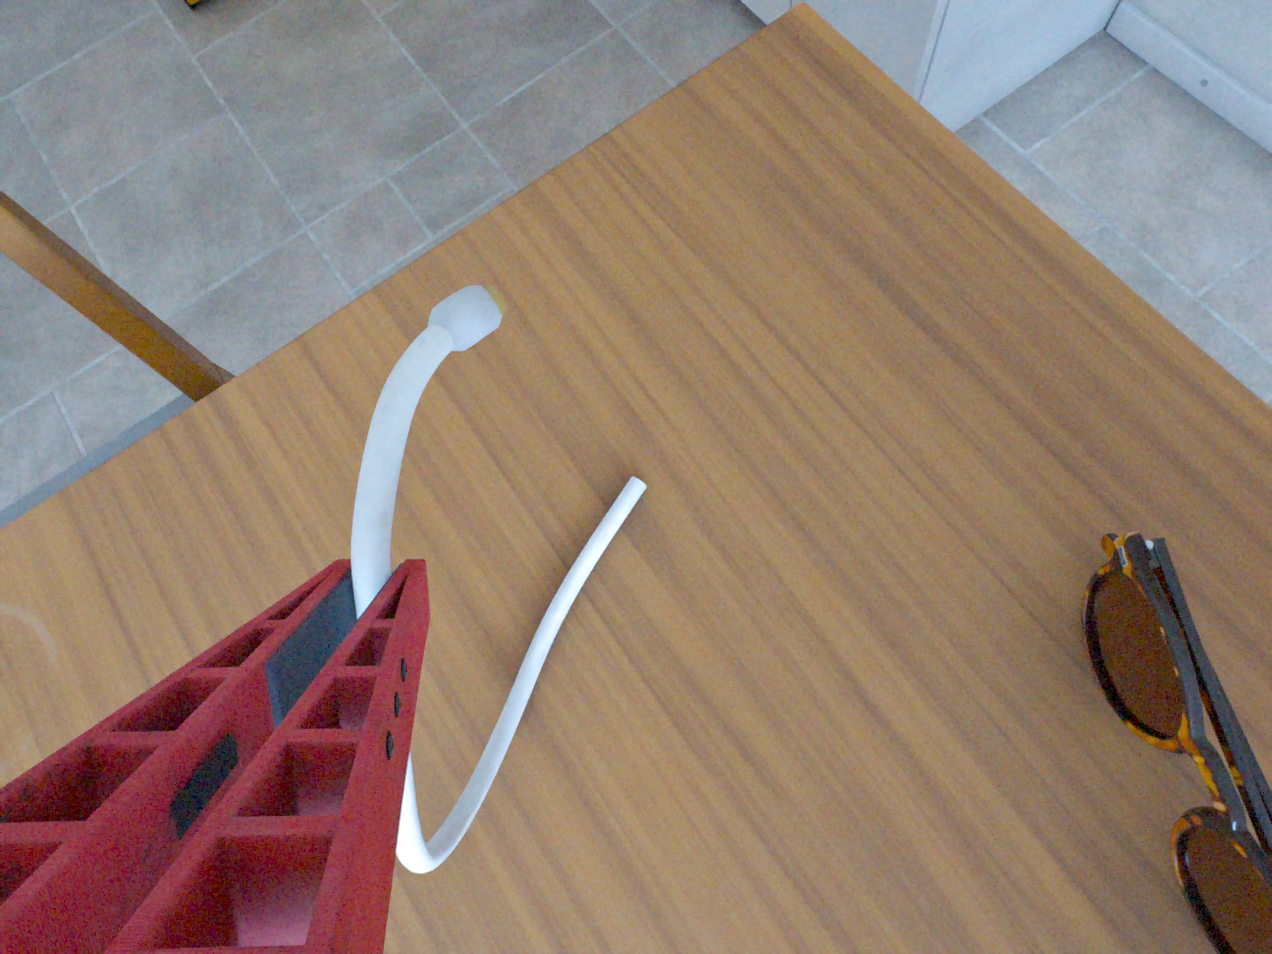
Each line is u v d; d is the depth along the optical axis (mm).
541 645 281
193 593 312
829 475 294
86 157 1433
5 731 304
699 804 265
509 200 352
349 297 1270
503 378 324
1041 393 294
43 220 1399
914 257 318
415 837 184
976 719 262
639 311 326
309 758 93
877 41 1057
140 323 625
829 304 316
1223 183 1140
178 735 92
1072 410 290
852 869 253
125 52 1503
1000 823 252
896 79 1069
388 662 111
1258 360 1055
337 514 315
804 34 360
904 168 331
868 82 347
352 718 109
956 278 313
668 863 260
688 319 322
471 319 175
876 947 246
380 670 108
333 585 139
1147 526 275
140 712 99
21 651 313
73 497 332
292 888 79
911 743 262
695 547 292
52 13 1560
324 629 132
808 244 326
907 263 318
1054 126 1204
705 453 303
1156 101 1195
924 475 290
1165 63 1193
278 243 1322
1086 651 263
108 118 1456
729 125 350
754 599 283
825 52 355
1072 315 302
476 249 346
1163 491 278
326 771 93
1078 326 300
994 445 290
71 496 332
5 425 1274
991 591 274
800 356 311
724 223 334
